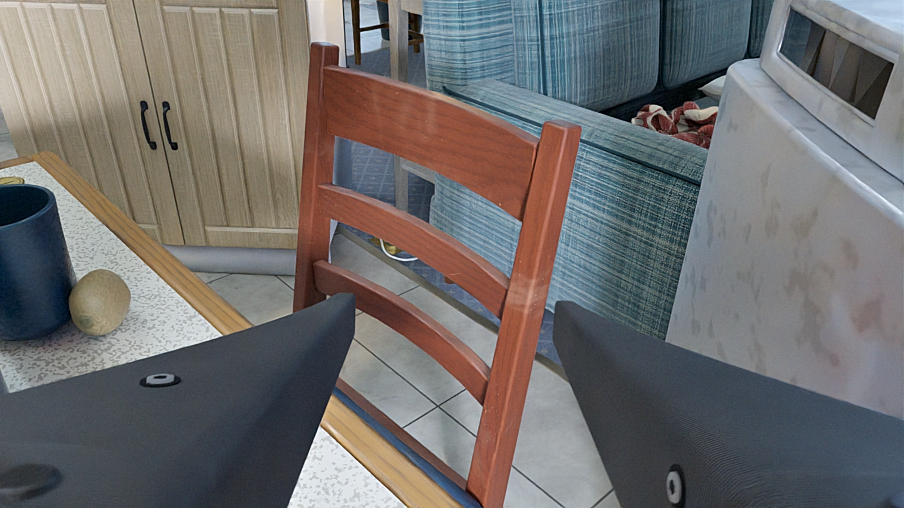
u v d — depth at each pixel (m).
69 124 1.744
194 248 1.952
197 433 0.059
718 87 1.872
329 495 0.412
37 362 0.510
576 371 0.113
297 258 0.933
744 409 0.070
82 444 0.055
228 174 1.801
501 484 0.770
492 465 0.739
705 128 1.524
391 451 0.441
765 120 0.636
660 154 1.269
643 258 1.329
